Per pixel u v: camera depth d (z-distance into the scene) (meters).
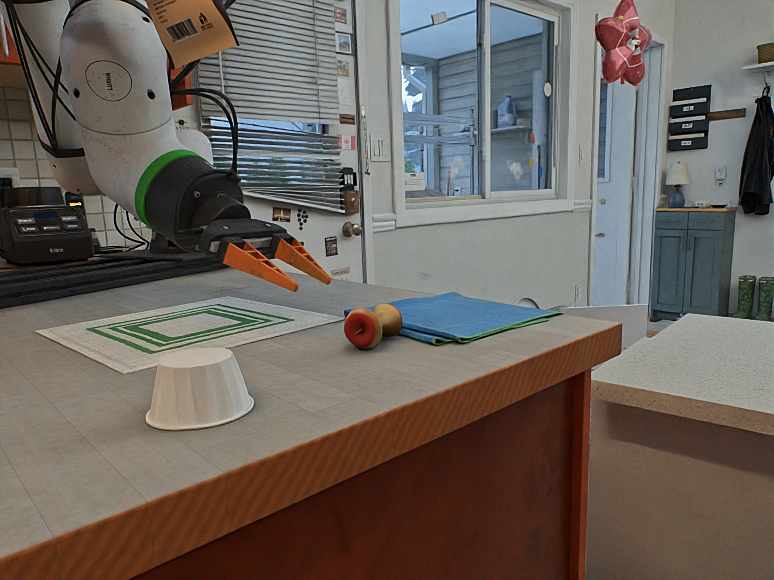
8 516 0.280
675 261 4.315
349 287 0.911
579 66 3.493
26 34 0.891
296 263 0.636
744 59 4.000
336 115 2.285
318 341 0.588
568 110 3.457
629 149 4.429
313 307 0.763
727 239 4.113
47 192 1.418
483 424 0.545
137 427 0.384
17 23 0.915
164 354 0.555
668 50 4.284
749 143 3.924
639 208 4.477
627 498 1.339
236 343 0.585
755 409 1.020
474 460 0.542
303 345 0.575
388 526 0.472
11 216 1.344
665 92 4.330
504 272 3.212
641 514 1.323
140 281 1.028
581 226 3.720
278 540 0.398
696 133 4.291
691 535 1.258
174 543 0.301
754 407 1.059
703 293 4.202
